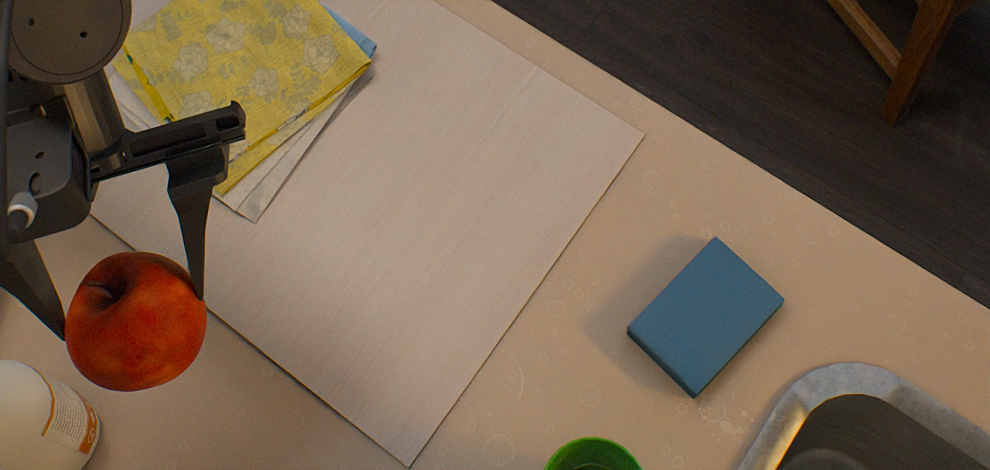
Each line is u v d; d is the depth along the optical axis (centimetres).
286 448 82.3
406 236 88.2
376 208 89.4
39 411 74.0
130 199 91.1
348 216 89.3
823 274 85.1
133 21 98.3
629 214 88.1
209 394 84.3
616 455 75.8
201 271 63.5
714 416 81.2
